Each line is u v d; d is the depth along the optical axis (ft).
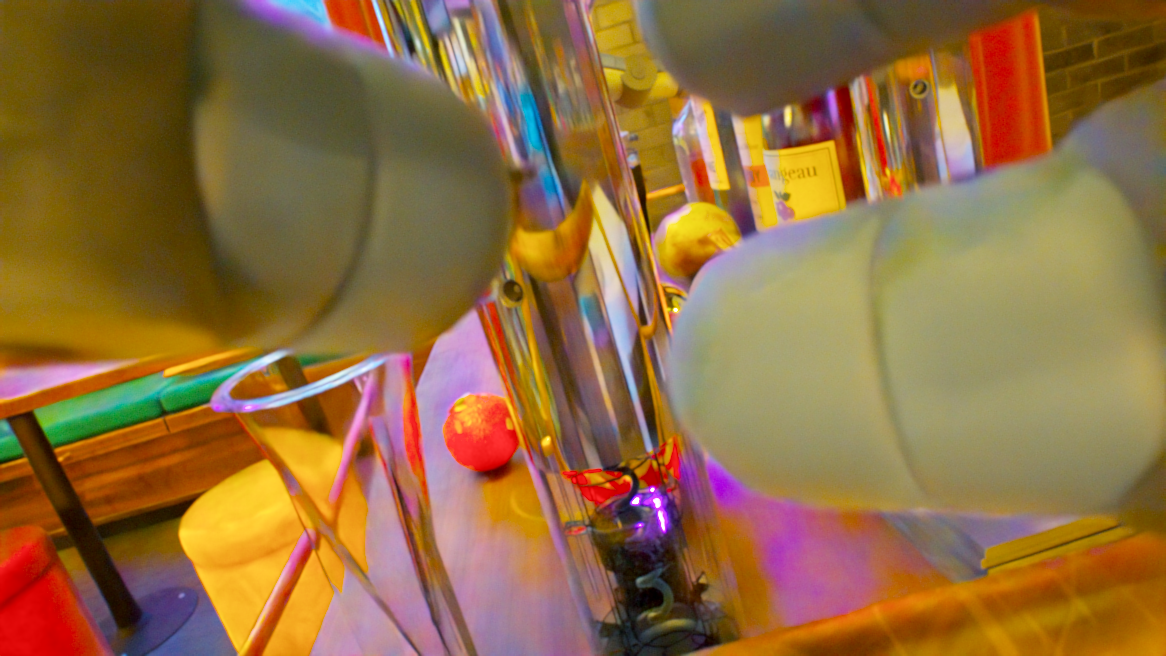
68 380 4.828
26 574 5.055
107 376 4.805
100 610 7.223
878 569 0.947
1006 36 8.521
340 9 8.604
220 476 8.466
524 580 1.142
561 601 1.071
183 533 4.680
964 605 0.248
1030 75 8.693
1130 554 0.248
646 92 1.181
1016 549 0.800
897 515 1.011
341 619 1.183
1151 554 0.244
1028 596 0.244
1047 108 9.365
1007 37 8.522
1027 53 8.621
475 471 1.534
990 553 0.798
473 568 1.211
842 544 1.010
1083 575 0.245
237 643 4.825
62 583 5.350
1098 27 9.098
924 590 0.892
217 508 4.798
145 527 8.822
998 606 0.244
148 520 8.797
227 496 4.937
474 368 2.140
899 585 0.911
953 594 0.258
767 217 1.967
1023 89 8.702
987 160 9.038
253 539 4.464
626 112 9.304
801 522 1.079
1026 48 8.604
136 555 8.164
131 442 8.216
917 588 0.898
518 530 1.279
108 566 6.479
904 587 0.906
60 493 6.222
